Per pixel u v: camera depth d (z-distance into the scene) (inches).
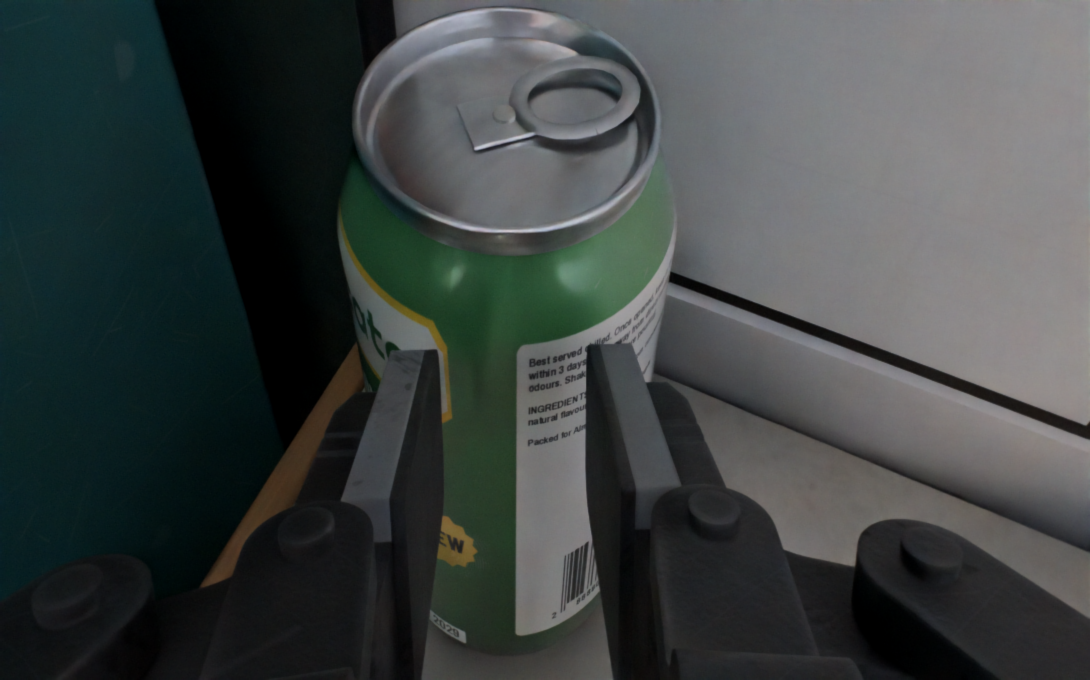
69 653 2.29
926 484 9.36
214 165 11.47
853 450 9.52
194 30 10.05
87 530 8.93
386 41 8.65
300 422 14.91
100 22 7.53
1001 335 7.84
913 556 2.57
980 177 7.03
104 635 2.35
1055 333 7.59
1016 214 7.09
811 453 9.21
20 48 6.85
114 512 9.28
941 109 6.83
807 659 1.99
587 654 7.68
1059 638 2.34
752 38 7.15
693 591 2.50
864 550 2.69
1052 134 6.58
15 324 7.42
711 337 9.41
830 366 8.93
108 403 8.78
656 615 2.59
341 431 3.84
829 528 8.63
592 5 7.60
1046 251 7.17
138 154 8.36
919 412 8.80
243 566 2.62
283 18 9.32
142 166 8.45
